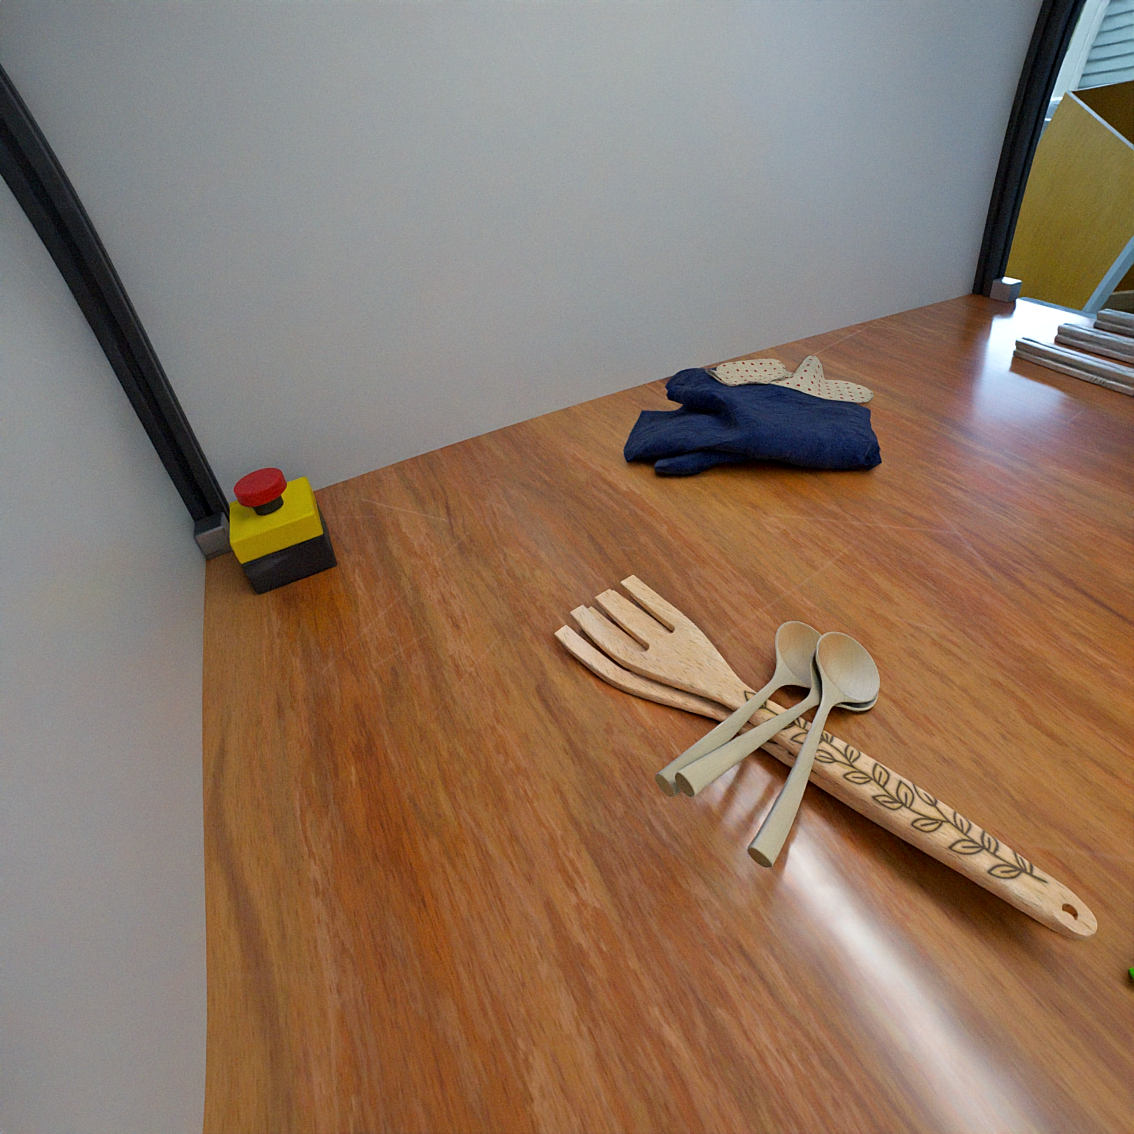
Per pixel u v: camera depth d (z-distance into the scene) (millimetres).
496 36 469
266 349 526
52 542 282
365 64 444
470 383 626
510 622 434
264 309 508
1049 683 334
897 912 254
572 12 481
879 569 428
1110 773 287
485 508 549
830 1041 221
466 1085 224
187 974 252
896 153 685
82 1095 178
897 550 441
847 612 401
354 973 262
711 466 559
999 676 343
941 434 560
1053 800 281
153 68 395
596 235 598
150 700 328
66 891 203
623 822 309
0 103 357
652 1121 209
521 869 295
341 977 261
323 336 542
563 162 547
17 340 315
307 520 477
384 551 517
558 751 347
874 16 587
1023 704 326
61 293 399
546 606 442
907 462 529
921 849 269
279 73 425
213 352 508
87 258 412
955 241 799
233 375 525
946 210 763
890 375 668
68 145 397
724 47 545
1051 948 233
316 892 294
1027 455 517
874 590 413
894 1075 210
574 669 393
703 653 369
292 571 493
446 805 328
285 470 590
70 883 206
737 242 665
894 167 695
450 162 508
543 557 485
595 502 535
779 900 267
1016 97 711
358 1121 218
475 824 317
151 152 418
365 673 411
